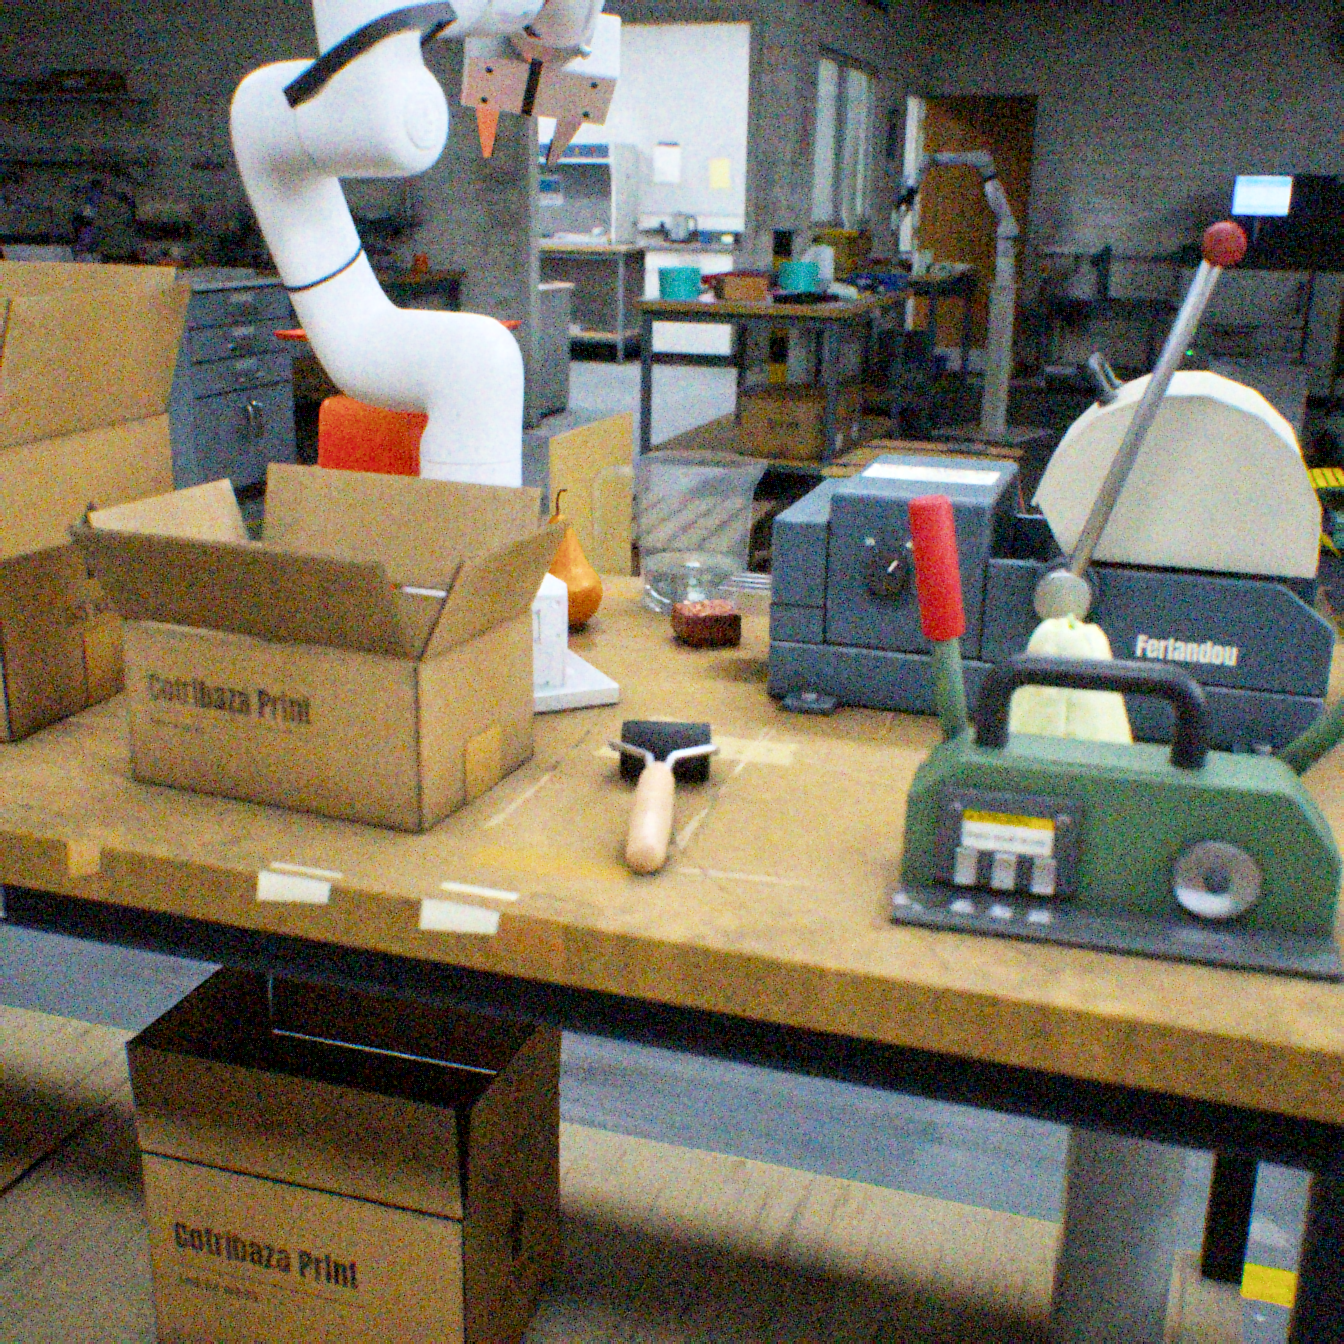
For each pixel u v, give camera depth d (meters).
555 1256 1.588
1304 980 0.835
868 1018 0.842
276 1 8.631
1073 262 11.543
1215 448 1.140
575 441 3.326
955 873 0.913
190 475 6.356
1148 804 0.879
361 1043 1.604
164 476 1.300
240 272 6.666
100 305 1.150
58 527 1.176
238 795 1.049
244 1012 1.578
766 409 6.566
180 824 1.011
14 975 2.643
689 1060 2.421
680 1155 1.805
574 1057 2.424
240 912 0.958
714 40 11.930
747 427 6.612
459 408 1.199
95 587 1.227
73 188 9.342
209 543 0.956
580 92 1.341
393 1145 1.331
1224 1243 1.600
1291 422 7.619
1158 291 11.413
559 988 0.939
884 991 0.834
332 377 1.262
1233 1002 0.810
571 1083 2.353
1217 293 10.277
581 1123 2.253
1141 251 11.341
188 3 8.798
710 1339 1.516
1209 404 1.133
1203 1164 2.183
